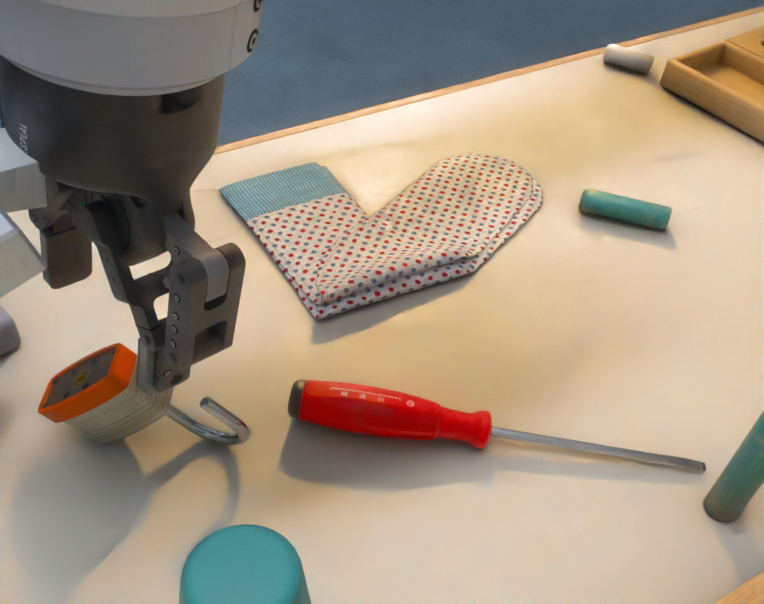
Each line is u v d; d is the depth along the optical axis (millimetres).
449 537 439
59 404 429
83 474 449
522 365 531
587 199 638
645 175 697
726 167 715
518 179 669
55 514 430
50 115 277
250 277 570
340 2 2587
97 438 456
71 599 399
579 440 492
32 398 482
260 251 590
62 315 530
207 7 249
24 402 479
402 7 2597
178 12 244
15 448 457
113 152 286
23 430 466
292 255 582
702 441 498
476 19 2577
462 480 465
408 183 662
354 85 2233
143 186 301
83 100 270
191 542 425
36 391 486
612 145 726
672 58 787
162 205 312
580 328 559
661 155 721
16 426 467
